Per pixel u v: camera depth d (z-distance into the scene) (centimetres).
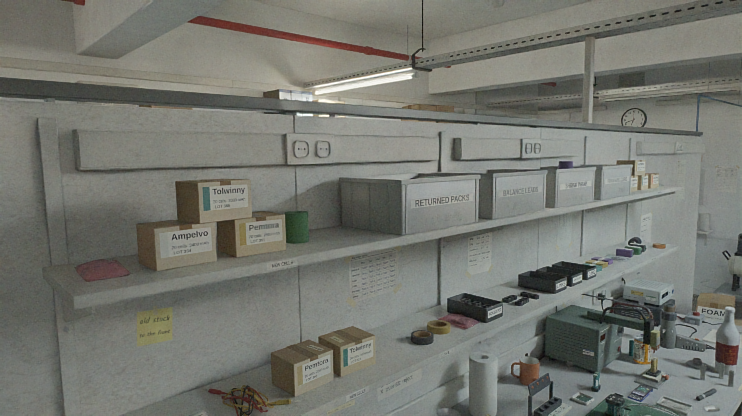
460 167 178.0
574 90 675.9
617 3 396.0
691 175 379.8
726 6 200.2
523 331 212.4
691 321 261.7
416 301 166.7
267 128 122.6
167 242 87.1
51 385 94.5
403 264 160.9
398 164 155.7
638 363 214.1
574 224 245.6
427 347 135.8
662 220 339.7
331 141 131.3
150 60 346.8
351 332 126.8
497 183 147.3
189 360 113.2
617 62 399.9
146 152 100.3
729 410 175.0
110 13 254.2
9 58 289.3
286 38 384.9
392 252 156.7
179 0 209.1
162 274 84.1
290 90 396.5
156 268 86.2
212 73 378.4
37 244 91.3
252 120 119.6
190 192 92.1
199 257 91.5
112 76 327.9
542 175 165.7
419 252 165.9
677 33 366.8
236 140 113.7
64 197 93.7
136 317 104.4
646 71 607.2
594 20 410.5
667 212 346.0
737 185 548.9
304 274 133.7
